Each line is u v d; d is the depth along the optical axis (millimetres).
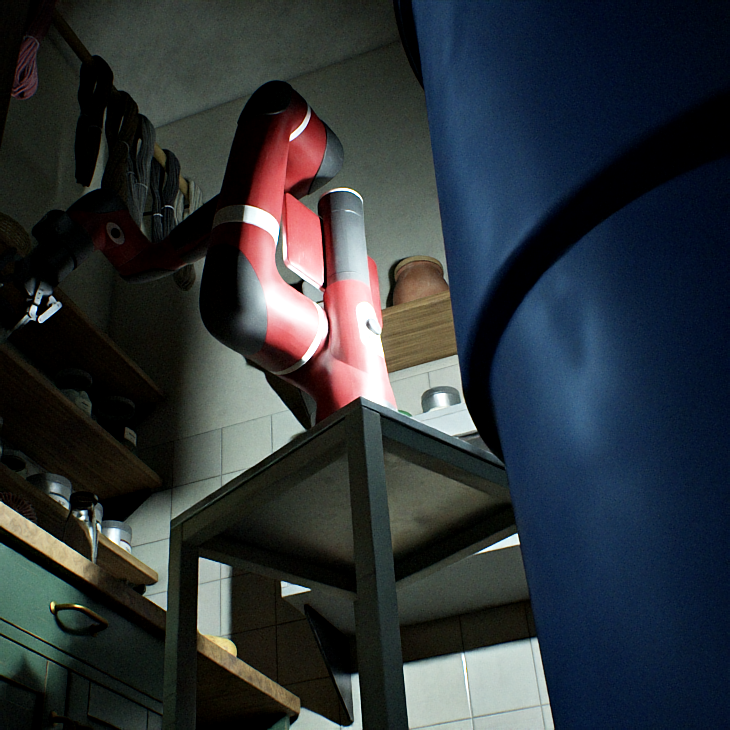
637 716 324
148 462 2901
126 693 1721
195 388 2984
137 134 2978
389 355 2690
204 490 2777
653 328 358
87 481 2776
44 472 2710
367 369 1609
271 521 1525
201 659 1992
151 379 2931
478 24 500
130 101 2880
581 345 389
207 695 2170
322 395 1600
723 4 376
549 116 421
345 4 3359
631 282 373
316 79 3537
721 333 336
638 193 383
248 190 1656
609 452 362
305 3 3345
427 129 3205
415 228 3002
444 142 530
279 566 1600
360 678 1638
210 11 3345
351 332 1655
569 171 398
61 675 1567
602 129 391
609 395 368
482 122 474
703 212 359
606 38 409
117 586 1747
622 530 347
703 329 341
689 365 341
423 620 2335
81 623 1655
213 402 2931
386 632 1122
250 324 1582
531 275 426
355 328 1659
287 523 1533
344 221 1801
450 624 2323
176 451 2885
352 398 1558
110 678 1689
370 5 3368
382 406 1314
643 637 328
